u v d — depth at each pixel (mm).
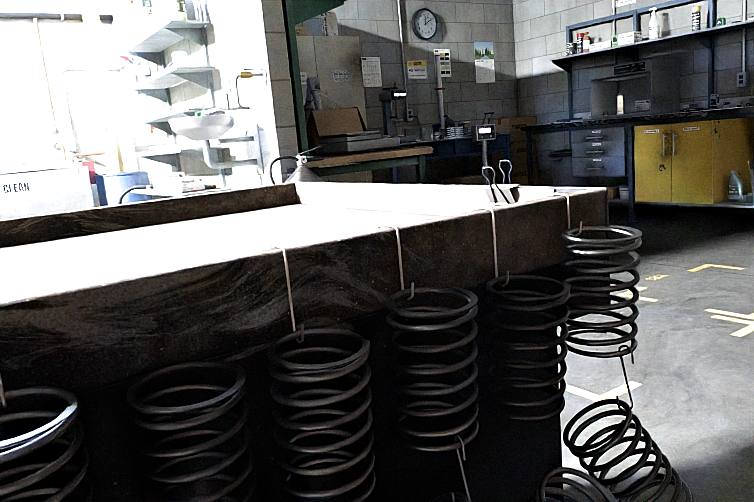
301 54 5158
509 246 671
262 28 2740
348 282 566
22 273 826
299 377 467
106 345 457
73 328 444
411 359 614
